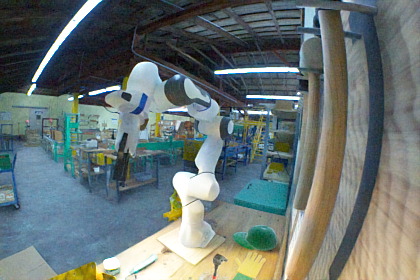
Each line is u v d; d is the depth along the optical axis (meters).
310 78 0.271
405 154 0.060
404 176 0.058
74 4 1.644
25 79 4.363
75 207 2.295
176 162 6.699
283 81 8.627
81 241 1.574
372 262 0.064
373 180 0.097
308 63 0.247
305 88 0.395
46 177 3.157
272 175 2.281
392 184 0.070
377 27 0.080
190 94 0.482
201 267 0.646
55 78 6.557
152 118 13.632
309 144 0.275
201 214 0.788
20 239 1.147
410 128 0.057
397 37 0.058
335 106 0.117
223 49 7.157
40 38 2.260
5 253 0.840
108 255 1.488
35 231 1.403
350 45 0.152
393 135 0.076
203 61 8.595
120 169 0.382
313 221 0.128
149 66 0.465
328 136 0.123
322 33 0.120
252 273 0.597
